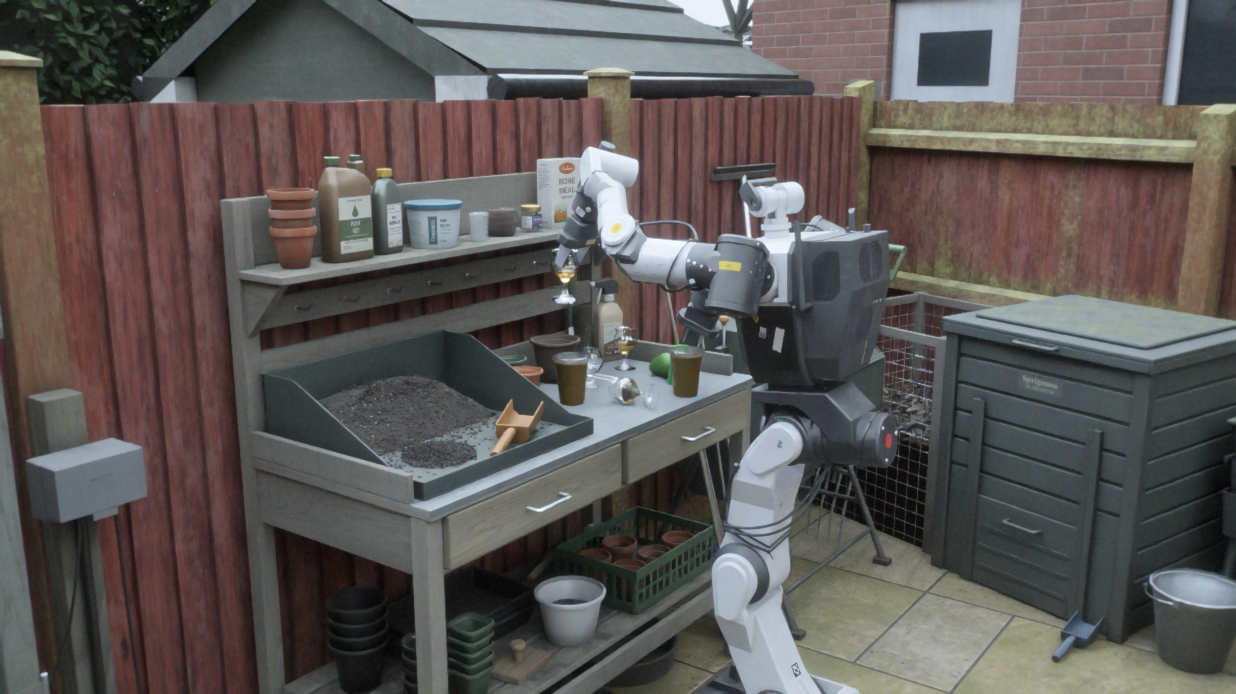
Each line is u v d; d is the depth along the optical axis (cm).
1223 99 519.0
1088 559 353.5
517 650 271.6
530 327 336.8
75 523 218.4
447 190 291.5
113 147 223.3
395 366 278.2
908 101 501.2
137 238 230.7
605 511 383.8
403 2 469.5
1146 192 416.9
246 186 249.8
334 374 262.6
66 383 219.3
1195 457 357.5
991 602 377.0
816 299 243.5
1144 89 541.7
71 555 218.7
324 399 256.3
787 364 230.9
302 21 508.2
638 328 385.7
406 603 290.0
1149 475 342.3
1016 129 458.2
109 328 227.6
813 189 479.4
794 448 235.2
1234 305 396.0
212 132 241.6
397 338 281.4
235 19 516.9
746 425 319.7
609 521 333.4
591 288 344.5
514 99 437.1
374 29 465.7
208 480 251.3
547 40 508.8
